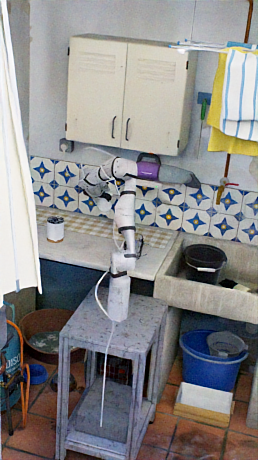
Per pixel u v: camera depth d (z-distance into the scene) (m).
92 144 3.298
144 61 2.769
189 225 3.303
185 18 2.905
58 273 3.691
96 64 2.845
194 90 3.025
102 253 2.998
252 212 3.171
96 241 3.127
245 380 3.493
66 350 2.519
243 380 3.492
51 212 3.452
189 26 2.914
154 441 2.974
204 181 3.193
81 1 3.018
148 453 2.895
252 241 3.232
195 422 3.126
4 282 1.637
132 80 2.826
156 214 3.335
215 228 3.266
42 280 3.746
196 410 3.123
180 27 2.928
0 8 2.814
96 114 2.943
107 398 2.871
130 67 2.805
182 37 2.943
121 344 2.449
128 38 2.965
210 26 2.886
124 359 3.198
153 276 2.818
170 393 3.330
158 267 2.903
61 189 3.449
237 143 2.031
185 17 2.903
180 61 2.728
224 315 2.787
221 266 3.102
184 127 2.951
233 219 3.216
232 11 2.832
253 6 2.797
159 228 3.358
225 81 1.801
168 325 3.029
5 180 1.563
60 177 3.420
